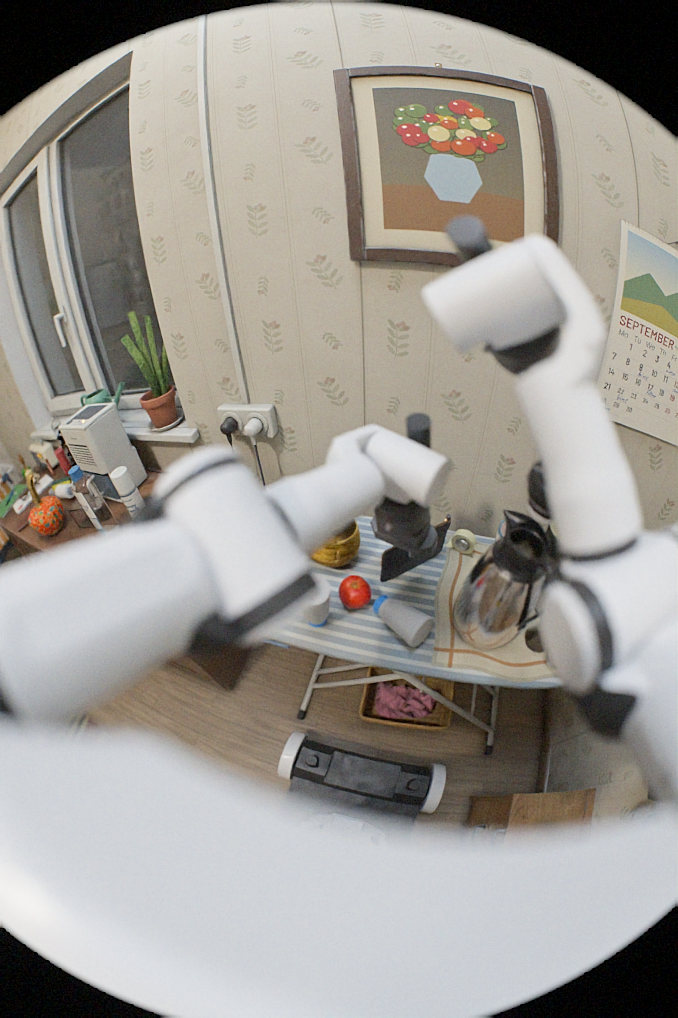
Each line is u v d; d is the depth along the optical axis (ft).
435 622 1.957
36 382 3.551
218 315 2.034
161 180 1.225
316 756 3.063
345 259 1.566
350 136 0.900
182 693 4.275
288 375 2.269
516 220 1.041
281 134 0.958
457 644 1.834
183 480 0.681
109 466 2.755
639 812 0.953
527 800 1.864
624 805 1.188
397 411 2.228
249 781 3.368
